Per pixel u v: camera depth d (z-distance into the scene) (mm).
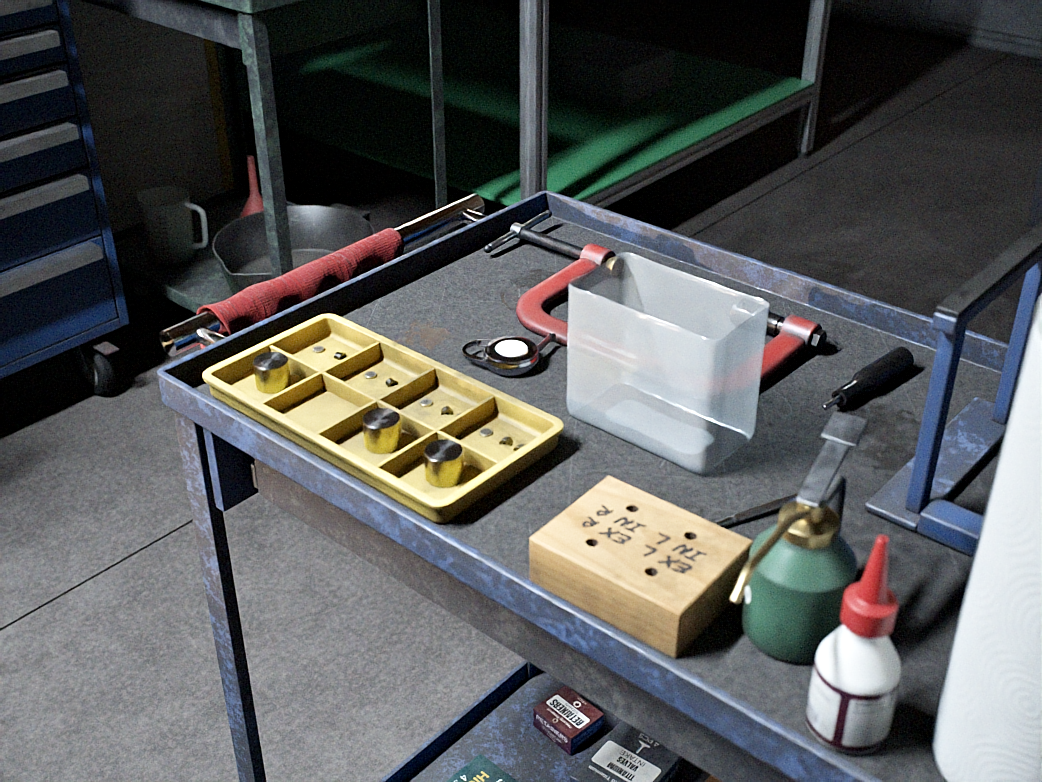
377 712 1787
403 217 3268
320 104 3335
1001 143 3713
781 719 719
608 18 4893
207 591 1130
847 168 3549
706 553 788
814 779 676
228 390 988
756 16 4910
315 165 3583
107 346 2430
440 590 924
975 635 629
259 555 2088
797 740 674
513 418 978
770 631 750
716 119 3224
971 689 638
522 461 921
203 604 1984
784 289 1165
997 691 617
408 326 1121
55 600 1993
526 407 965
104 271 2380
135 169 2911
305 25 2178
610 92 3308
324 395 1014
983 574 617
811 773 676
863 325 1122
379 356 1062
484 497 902
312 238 2777
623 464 937
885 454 947
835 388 1028
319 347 1077
